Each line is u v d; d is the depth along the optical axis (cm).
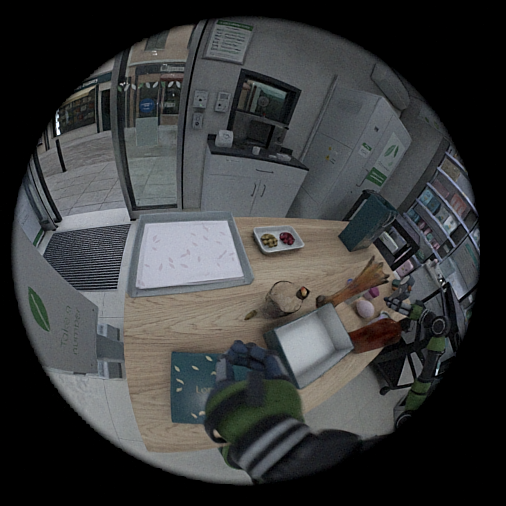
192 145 124.7
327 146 127.1
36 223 81.8
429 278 101.0
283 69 79.5
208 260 44.8
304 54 64.8
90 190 171.9
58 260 95.0
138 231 46.8
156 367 25.3
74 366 13.2
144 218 164.1
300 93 100.6
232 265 45.8
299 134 139.4
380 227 60.3
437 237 111.3
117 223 148.4
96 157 249.1
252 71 79.2
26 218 61.2
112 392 56.6
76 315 19.6
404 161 138.6
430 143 86.4
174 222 51.1
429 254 124.6
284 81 89.9
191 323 34.2
